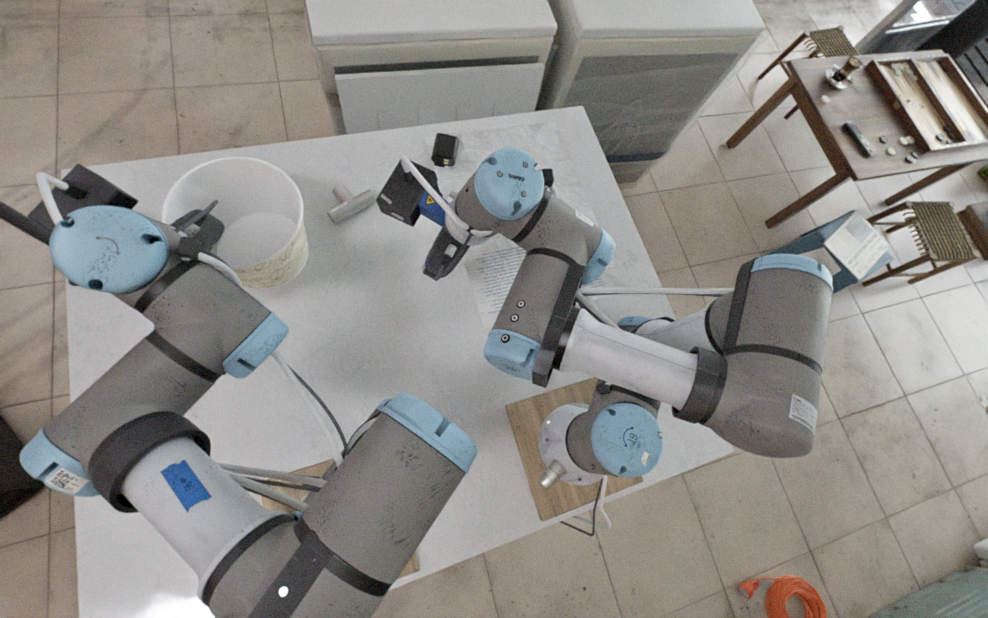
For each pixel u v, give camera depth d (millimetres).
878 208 2328
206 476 297
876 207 2328
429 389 726
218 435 647
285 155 817
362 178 831
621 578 1499
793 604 1577
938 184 2482
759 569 1595
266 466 646
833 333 2005
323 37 971
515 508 690
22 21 1769
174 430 311
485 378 749
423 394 721
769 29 2666
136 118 1723
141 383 322
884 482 1804
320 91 1922
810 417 336
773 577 1579
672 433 778
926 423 1937
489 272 815
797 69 1822
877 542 1713
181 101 1783
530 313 388
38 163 1596
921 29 2611
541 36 1130
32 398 1358
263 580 250
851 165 1690
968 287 2259
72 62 1751
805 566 1630
